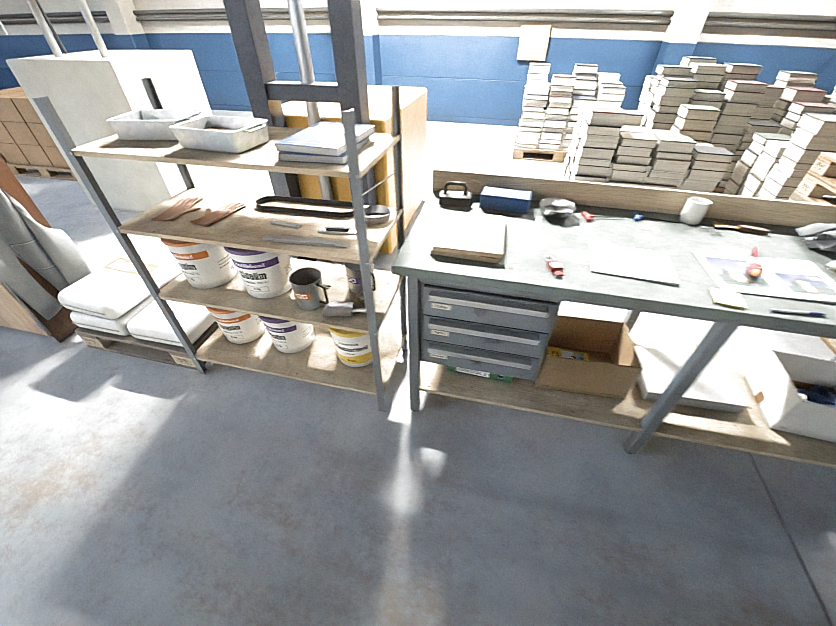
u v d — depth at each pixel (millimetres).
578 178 3169
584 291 1092
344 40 1837
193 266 1562
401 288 1804
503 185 1605
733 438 1472
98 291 1911
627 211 1535
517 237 1349
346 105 2041
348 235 1354
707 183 2971
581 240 1334
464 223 1356
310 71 2044
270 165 1069
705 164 2872
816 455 1412
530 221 1453
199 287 1650
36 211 1944
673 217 1494
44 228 1884
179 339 1804
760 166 3091
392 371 1834
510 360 1377
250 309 1543
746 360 1808
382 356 1901
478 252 1201
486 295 1237
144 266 1542
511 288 1144
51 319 2094
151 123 1236
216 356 1894
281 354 1908
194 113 1315
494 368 1461
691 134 3194
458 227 1331
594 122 2879
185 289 1652
